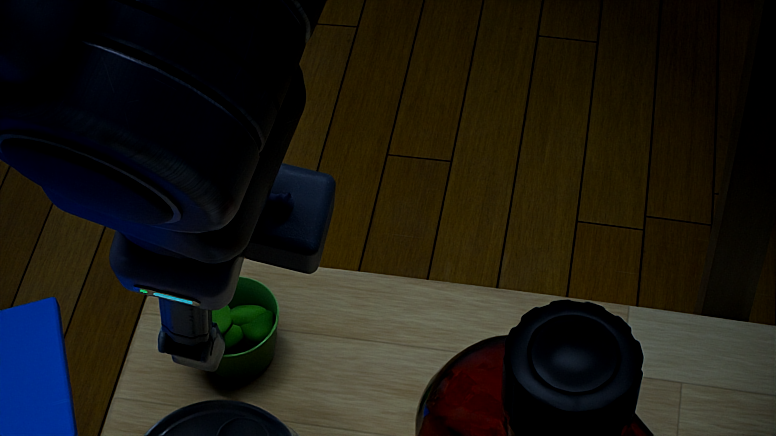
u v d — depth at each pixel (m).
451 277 1.420
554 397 0.284
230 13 0.226
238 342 0.532
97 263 1.483
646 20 1.588
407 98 1.559
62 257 1.494
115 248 0.344
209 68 0.225
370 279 0.567
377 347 0.550
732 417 0.515
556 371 0.286
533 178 1.477
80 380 1.406
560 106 1.528
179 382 0.552
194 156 0.226
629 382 0.284
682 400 0.521
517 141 1.507
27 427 0.700
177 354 0.417
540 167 1.484
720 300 0.815
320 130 1.547
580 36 1.584
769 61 0.656
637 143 1.488
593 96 1.531
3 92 0.222
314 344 0.554
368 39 1.617
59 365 0.718
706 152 1.471
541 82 1.550
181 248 0.295
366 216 1.474
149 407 0.547
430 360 0.544
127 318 1.440
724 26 1.572
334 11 1.650
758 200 0.738
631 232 1.425
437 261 1.432
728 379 0.524
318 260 0.353
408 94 1.562
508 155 1.497
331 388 0.542
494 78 1.561
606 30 1.585
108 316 1.444
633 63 1.553
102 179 0.232
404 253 1.442
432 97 1.555
